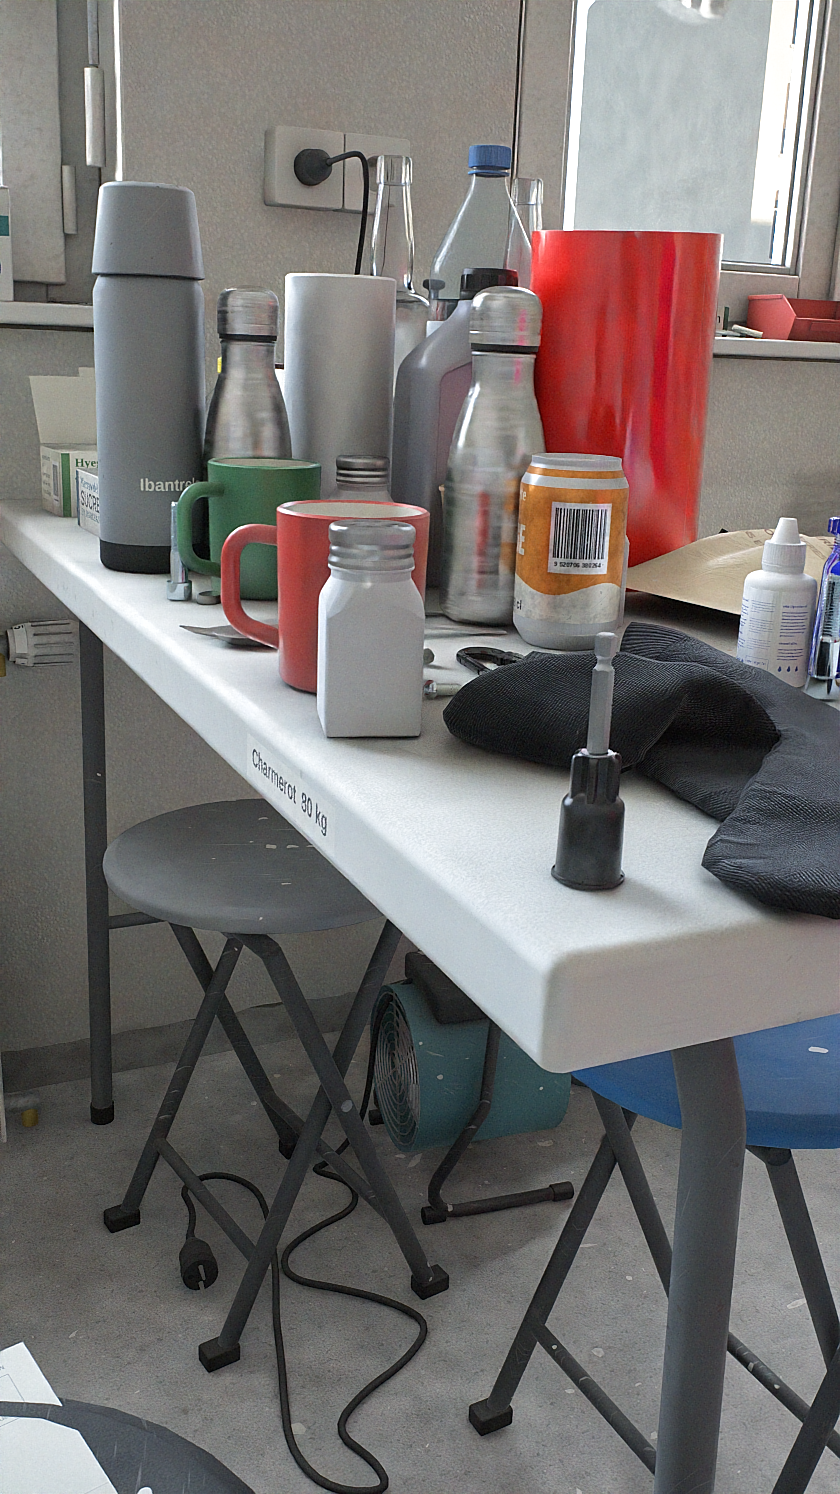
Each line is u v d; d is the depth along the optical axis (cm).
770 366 186.9
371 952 185.0
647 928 43.0
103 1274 136.2
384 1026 153.9
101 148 145.9
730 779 55.1
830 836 49.1
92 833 150.2
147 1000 172.5
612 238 95.2
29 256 150.6
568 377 99.6
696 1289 53.8
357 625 60.4
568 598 80.8
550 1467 114.9
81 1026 169.6
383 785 55.8
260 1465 113.9
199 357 100.9
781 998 44.8
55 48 146.1
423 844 49.6
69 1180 151.0
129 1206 143.0
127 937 169.0
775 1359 128.4
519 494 85.2
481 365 84.7
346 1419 118.5
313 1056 119.0
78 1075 171.2
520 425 84.6
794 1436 119.3
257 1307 132.4
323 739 61.9
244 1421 118.4
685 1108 52.8
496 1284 137.0
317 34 149.4
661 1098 88.4
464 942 45.9
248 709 67.1
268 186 150.0
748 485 190.8
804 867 45.6
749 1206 151.4
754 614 74.6
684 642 72.4
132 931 169.0
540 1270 139.4
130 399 98.9
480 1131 147.7
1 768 156.4
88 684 144.9
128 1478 57.1
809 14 187.0
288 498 91.9
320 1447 116.0
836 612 71.5
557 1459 115.8
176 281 97.8
